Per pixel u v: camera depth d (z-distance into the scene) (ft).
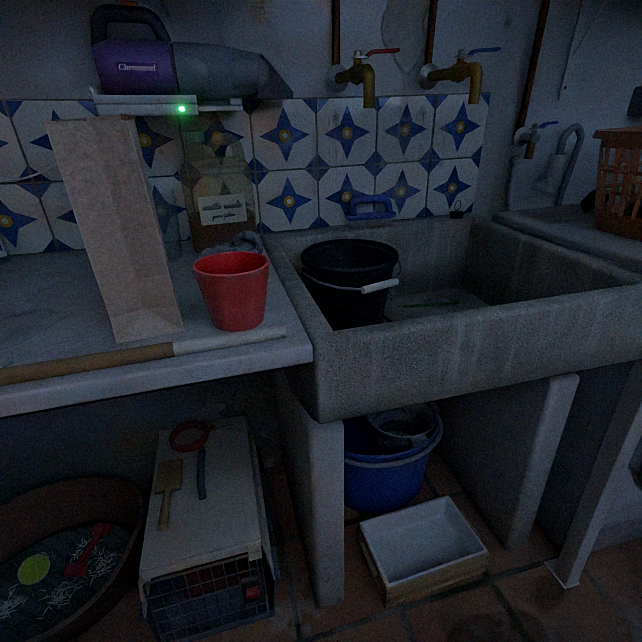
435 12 3.060
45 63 2.674
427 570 3.430
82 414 3.834
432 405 4.249
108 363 1.679
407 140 3.475
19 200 2.926
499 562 3.754
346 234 3.505
